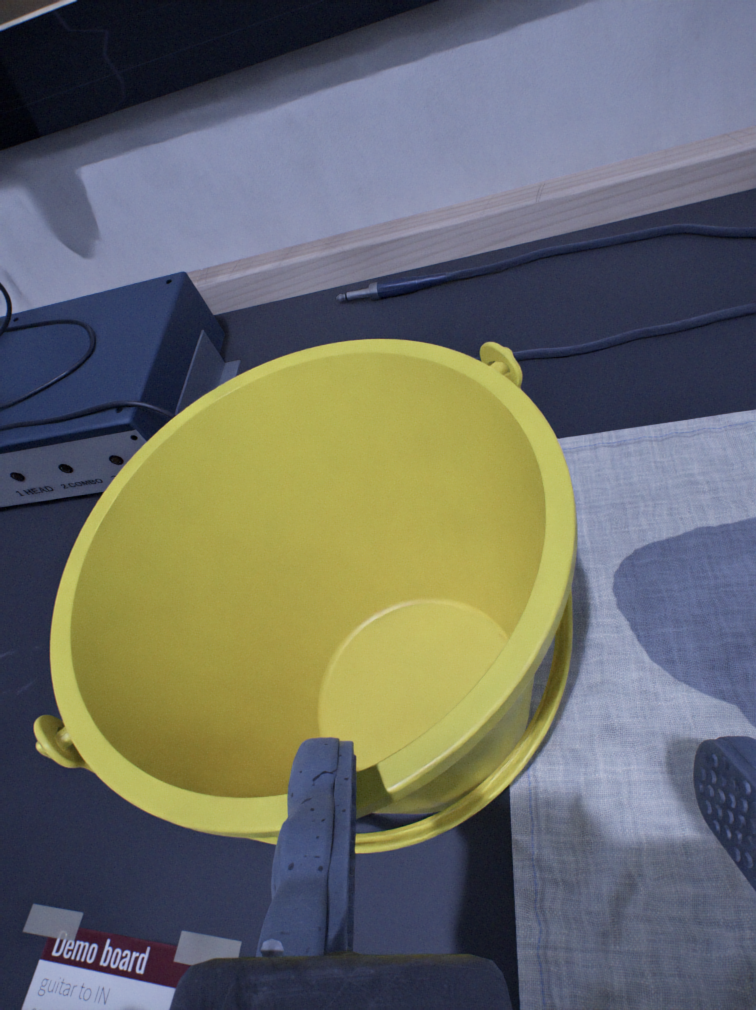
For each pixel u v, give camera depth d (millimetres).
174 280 511
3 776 391
